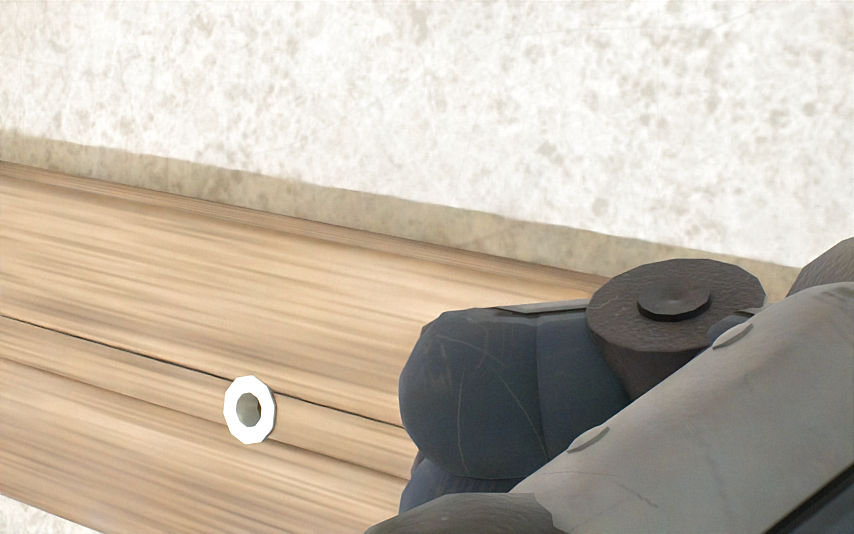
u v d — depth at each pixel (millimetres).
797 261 202
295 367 224
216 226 232
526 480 78
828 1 199
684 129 211
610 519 71
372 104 240
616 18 216
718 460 72
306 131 247
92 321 247
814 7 200
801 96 201
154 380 240
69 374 251
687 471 72
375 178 240
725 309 113
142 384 242
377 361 216
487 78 228
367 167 241
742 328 80
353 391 218
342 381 219
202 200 255
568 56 221
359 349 218
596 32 218
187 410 236
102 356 247
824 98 200
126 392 244
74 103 277
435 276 210
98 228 246
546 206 223
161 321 239
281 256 225
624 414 78
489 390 115
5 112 288
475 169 230
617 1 216
